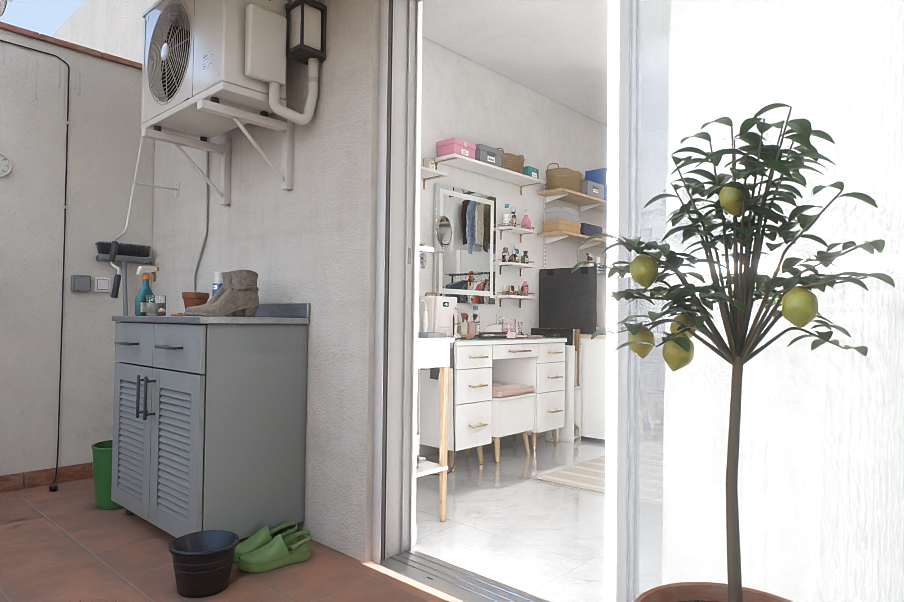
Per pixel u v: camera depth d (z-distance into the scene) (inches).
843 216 56.46
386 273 89.01
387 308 88.52
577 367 177.32
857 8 51.40
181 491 88.47
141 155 139.57
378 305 88.41
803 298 36.71
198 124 105.85
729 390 57.59
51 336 126.36
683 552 65.00
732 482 44.10
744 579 59.80
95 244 132.50
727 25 64.80
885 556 49.16
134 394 101.23
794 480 58.33
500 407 148.76
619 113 65.98
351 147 91.75
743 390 56.75
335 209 94.06
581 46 160.47
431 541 95.85
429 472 102.46
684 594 50.68
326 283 95.15
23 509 109.18
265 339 92.48
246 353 90.20
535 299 191.59
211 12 91.96
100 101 133.42
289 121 101.65
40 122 125.20
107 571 83.20
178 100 99.28
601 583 81.25
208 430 85.90
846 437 55.21
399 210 90.90
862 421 54.17
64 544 92.79
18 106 122.47
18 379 122.15
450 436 138.60
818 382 57.75
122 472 104.60
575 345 177.60
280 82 94.13
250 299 97.31
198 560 75.03
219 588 76.93
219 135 120.28
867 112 50.74
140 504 98.13
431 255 157.85
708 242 45.31
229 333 88.28
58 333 127.29
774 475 58.64
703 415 64.53
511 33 153.65
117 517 105.46
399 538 90.45
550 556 90.33
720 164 64.43
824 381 57.33
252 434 90.81
